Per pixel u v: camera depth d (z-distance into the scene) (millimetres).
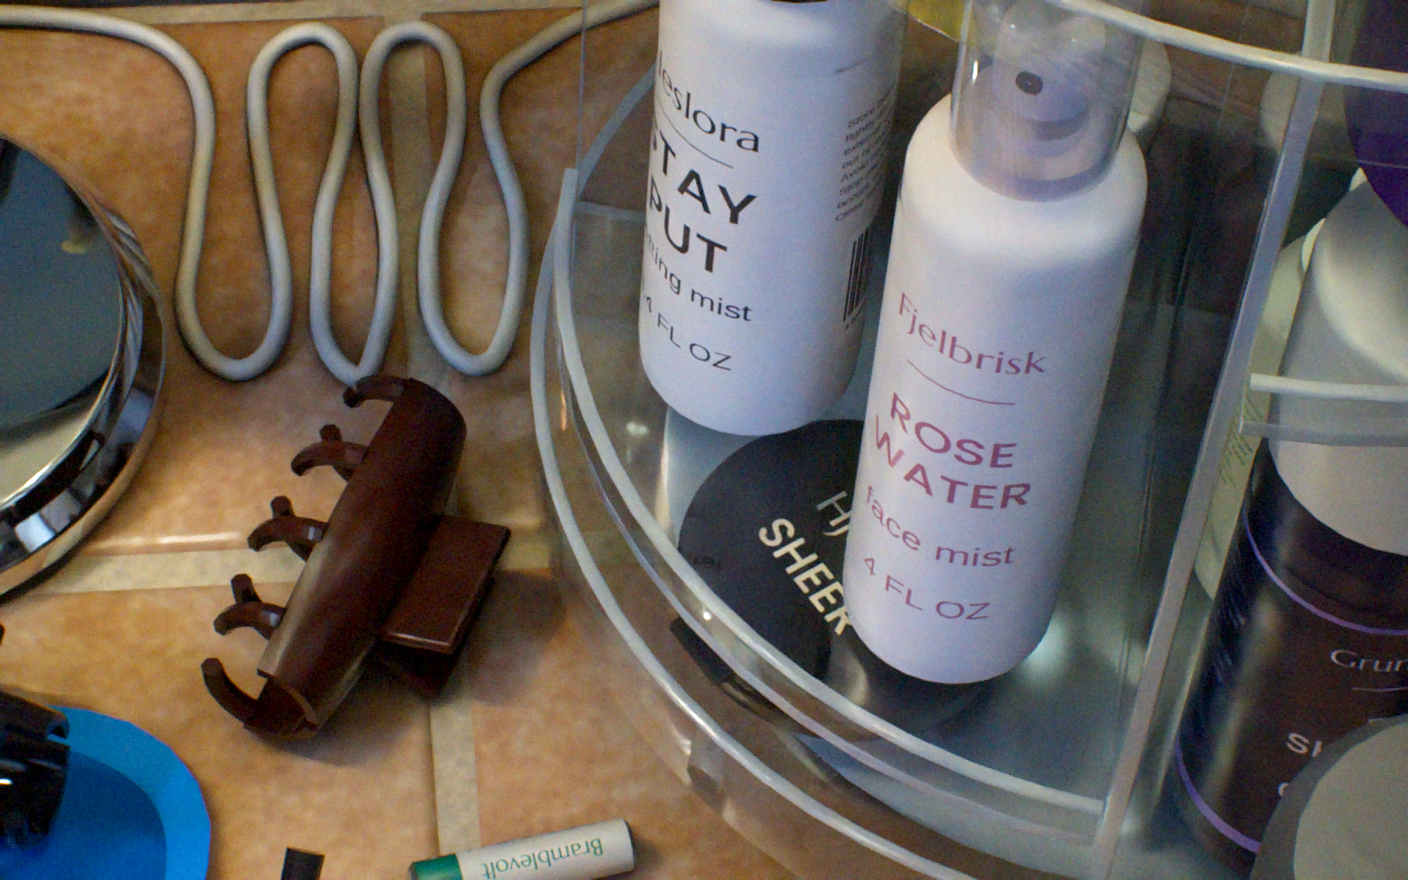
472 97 898
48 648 809
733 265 720
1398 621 684
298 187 881
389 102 898
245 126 890
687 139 701
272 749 798
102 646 810
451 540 804
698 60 683
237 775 795
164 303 861
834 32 671
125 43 902
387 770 797
